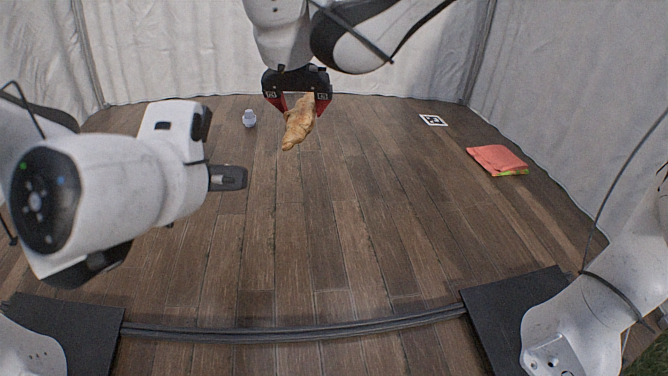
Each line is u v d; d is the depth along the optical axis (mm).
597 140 607
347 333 372
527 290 423
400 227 579
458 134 988
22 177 104
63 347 267
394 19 222
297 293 441
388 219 597
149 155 184
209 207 585
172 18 883
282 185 664
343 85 1218
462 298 417
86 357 269
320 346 371
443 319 404
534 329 330
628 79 461
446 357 358
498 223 606
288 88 456
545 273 453
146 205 173
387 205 633
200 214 565
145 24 868
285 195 636
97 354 278
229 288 435
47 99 690
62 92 764
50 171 108
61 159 112
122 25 844
